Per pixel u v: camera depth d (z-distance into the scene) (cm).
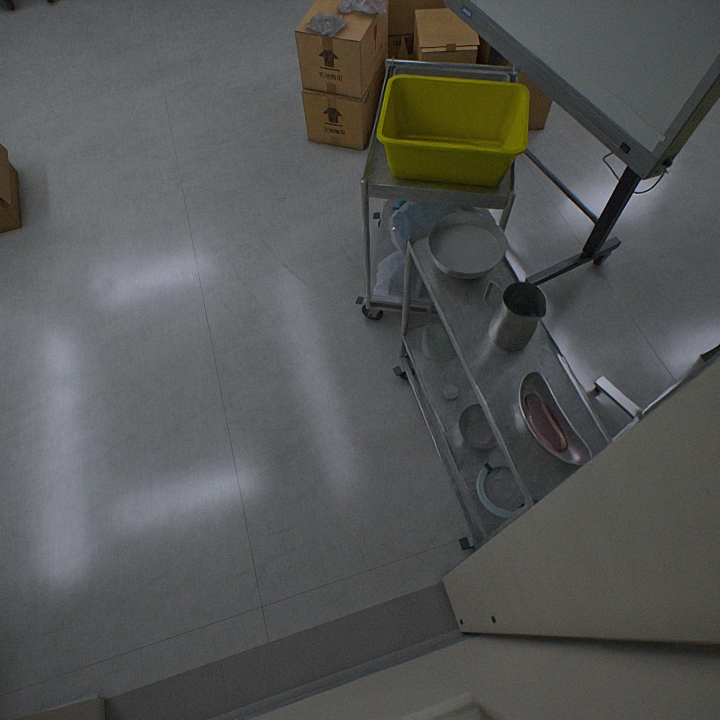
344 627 167.3
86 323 229.2
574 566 62.3
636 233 245.0
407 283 157.8
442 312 129.6
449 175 153.3
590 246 217.3
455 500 186.2
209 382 212.8
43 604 173.4
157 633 168.1
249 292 234.9
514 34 183.3
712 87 132.9
